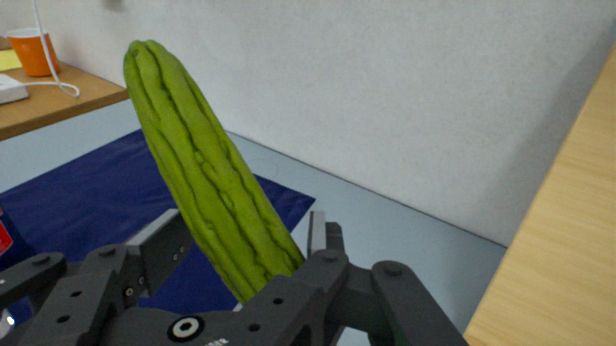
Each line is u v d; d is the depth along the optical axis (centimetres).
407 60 37.3
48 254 9.8
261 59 48.7
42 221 39.0
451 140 39.2
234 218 12.3
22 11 82.7
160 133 13.3
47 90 69.0
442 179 42.4
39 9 77.5
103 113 62.6
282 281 7.7
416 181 44.7
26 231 37.6
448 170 41.3
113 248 10.1
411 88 38.7
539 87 31.8
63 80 74.0
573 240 26.3
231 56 51.7
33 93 67.3
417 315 7.1
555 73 30.6
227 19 48.4
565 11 28.1
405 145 42.9
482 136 37.0
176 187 12.8
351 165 49.5
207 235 12.2
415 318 7.0
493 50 32.3
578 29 28.2
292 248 12.7
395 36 36.7
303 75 46.1
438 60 35.5
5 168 46.7
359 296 8.9
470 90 35.3
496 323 28.9
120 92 71.9
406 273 8.7
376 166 47.1
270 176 50.2
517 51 31.3
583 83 29.8
